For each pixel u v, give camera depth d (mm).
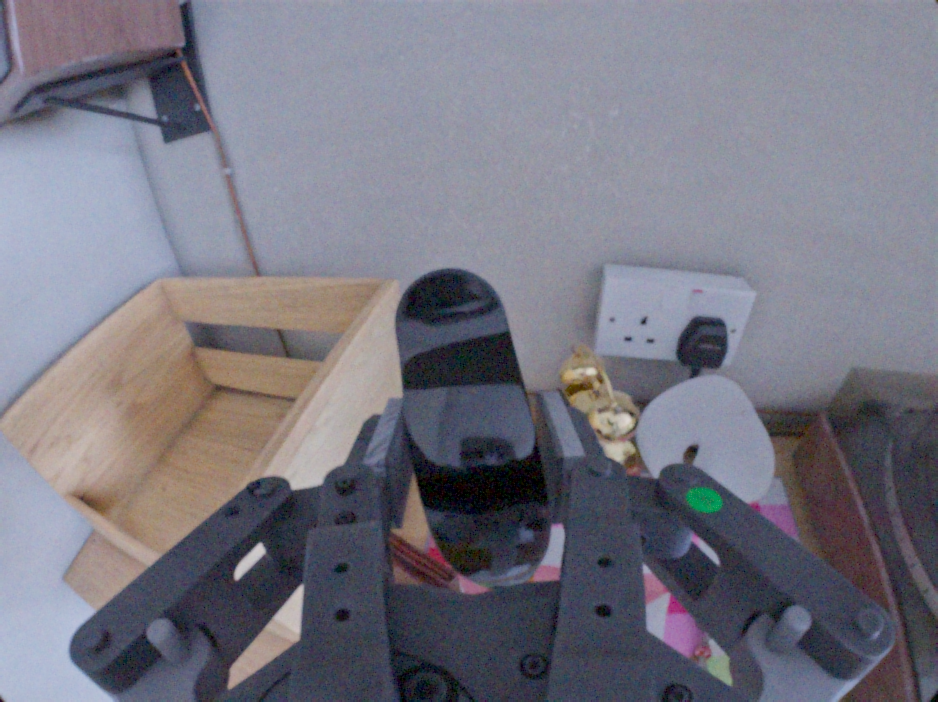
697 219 315
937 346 296
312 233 410
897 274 274
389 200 371
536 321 420
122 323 365
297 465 218
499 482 102
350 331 289
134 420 386
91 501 316
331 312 380
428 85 297
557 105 288
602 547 56
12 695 155
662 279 333
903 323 300
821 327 338
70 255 315
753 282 334
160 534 338
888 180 230
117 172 356
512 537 104
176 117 340
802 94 222
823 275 306
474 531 103
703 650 231
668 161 293
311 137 343
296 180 374
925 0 115
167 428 439
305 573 53
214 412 492
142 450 397
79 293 333
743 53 220
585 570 52
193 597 52
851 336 332
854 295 306
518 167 327
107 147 332
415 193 361
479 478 102
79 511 271
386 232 393
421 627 50
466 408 107
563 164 317
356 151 345
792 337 356
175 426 453
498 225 365
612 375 441
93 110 232
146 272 430
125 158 362
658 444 352
